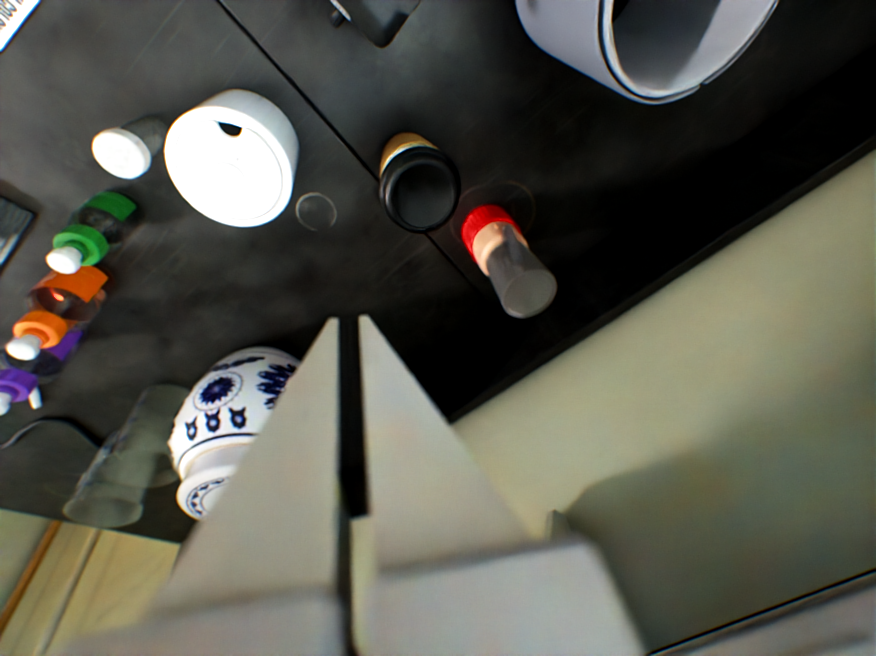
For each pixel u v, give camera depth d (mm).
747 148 427
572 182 427
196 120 260
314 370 61
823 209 364
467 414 498
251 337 472
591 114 385
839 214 353
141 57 292
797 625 98
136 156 273
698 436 328
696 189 440
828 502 261
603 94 376
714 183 429
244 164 279
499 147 388
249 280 424
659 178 446
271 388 397
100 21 276
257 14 290
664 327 398
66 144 316
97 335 429
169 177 346
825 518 258
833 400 287
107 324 423
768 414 306
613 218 468
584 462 374
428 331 523
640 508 326
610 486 349
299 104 331
